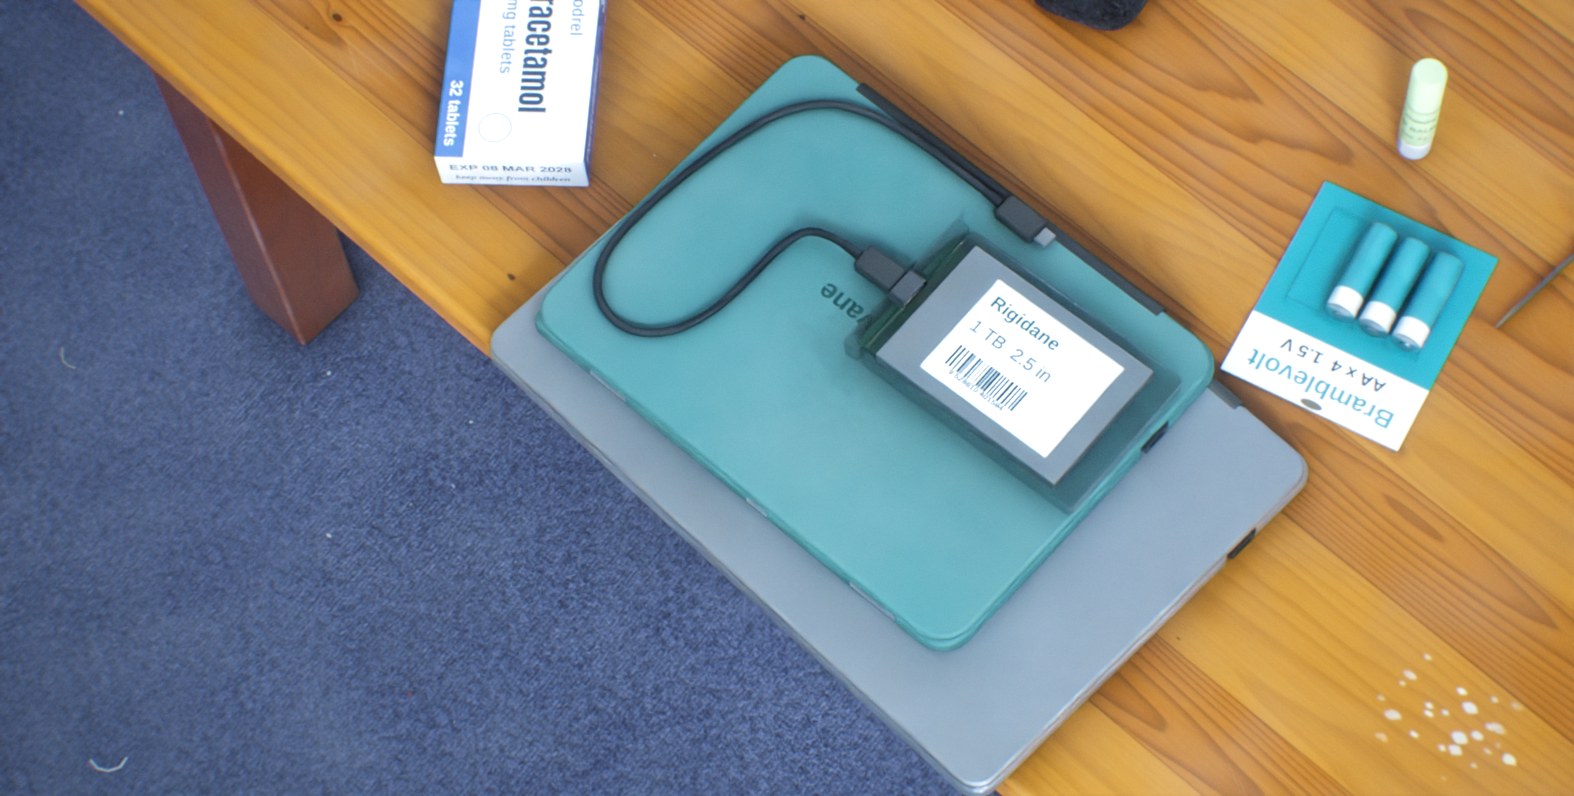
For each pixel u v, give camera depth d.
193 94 1.629
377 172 1.599
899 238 1.525
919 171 1.539
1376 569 1.488
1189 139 1.585
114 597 1.934
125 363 1.999
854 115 1.554
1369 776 1.447
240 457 1.968
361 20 1.636
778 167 1.544
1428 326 1.524
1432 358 1.529
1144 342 1.497
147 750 1.892
